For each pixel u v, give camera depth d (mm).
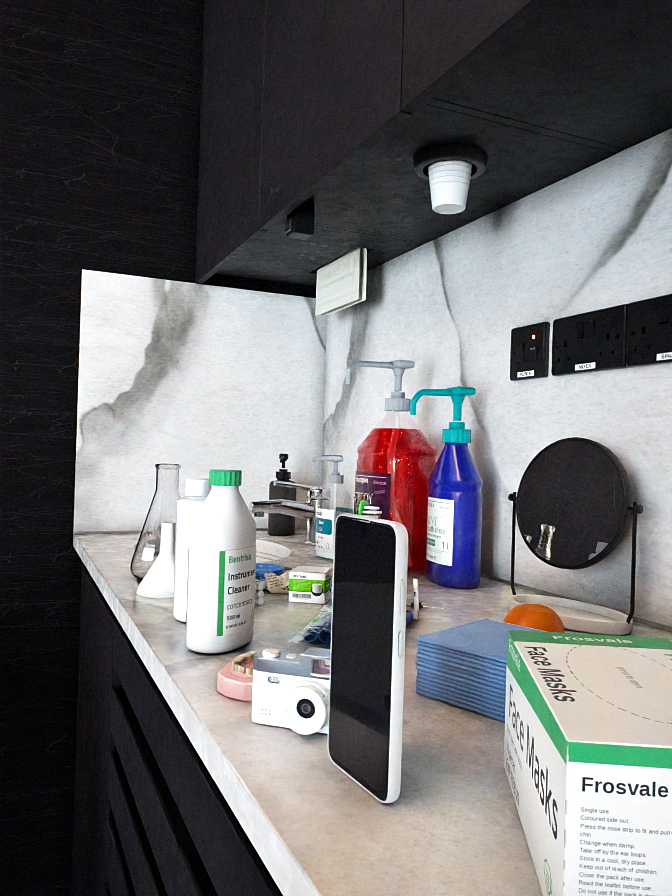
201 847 623
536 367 1132
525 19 659
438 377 1408
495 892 352
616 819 304
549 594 1098
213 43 1680
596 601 1015
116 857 1057
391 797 430
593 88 828
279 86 1241
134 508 1719
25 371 1628
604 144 975
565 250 1094
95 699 1349
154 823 811
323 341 1916
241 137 1444
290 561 1359
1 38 1603
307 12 1130
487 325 1267
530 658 427
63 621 1664
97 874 1246
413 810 431
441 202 1020
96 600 1383
